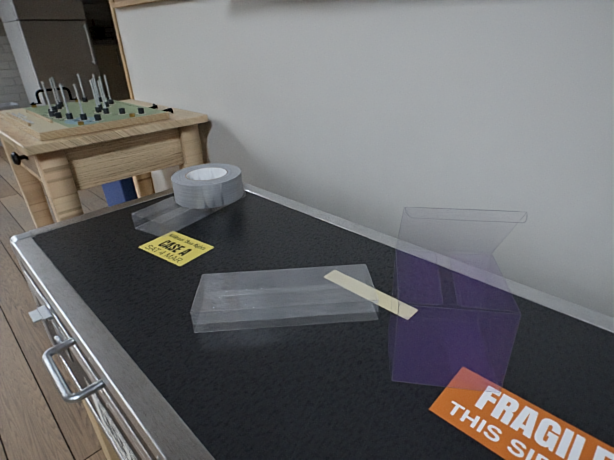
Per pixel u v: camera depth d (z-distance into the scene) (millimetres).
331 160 833
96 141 892
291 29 789
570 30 477
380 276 554
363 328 458
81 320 483
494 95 562
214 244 652
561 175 537
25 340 1326
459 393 372
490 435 333
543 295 502
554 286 594
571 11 470
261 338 447
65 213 912
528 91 531
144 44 1236
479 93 576
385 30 647
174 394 381
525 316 469
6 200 2508
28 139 860
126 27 1283
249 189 876
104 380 421
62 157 873
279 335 451
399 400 367
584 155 510
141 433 362
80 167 920
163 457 323
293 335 450
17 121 959
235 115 1022
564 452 317
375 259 595
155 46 1192
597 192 514
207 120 1078
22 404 1093
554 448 321
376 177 764
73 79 3651
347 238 658
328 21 720
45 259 620
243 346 437
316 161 867
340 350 427
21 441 991
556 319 462
